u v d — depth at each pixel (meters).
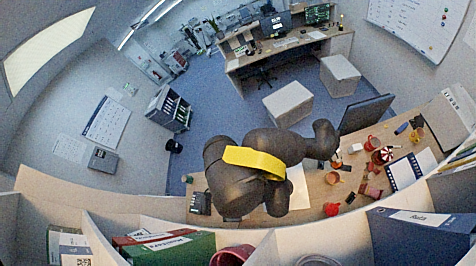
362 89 1.519
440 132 0.315
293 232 0.294
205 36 4.956
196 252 0.263
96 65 1.150
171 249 0.206
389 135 0.595
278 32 1.713
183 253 0.227
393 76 0.929
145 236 0.245
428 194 0.138
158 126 2.312
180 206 0.952
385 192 0.468
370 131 0.678
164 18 4.071
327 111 1.627
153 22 3.604
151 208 0.697
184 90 3.856
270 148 0.232
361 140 0.685
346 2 1.034
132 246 0.160
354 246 0.199
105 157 1.111
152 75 4.454
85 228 0.172
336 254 0.209
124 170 1.393
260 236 0.321
